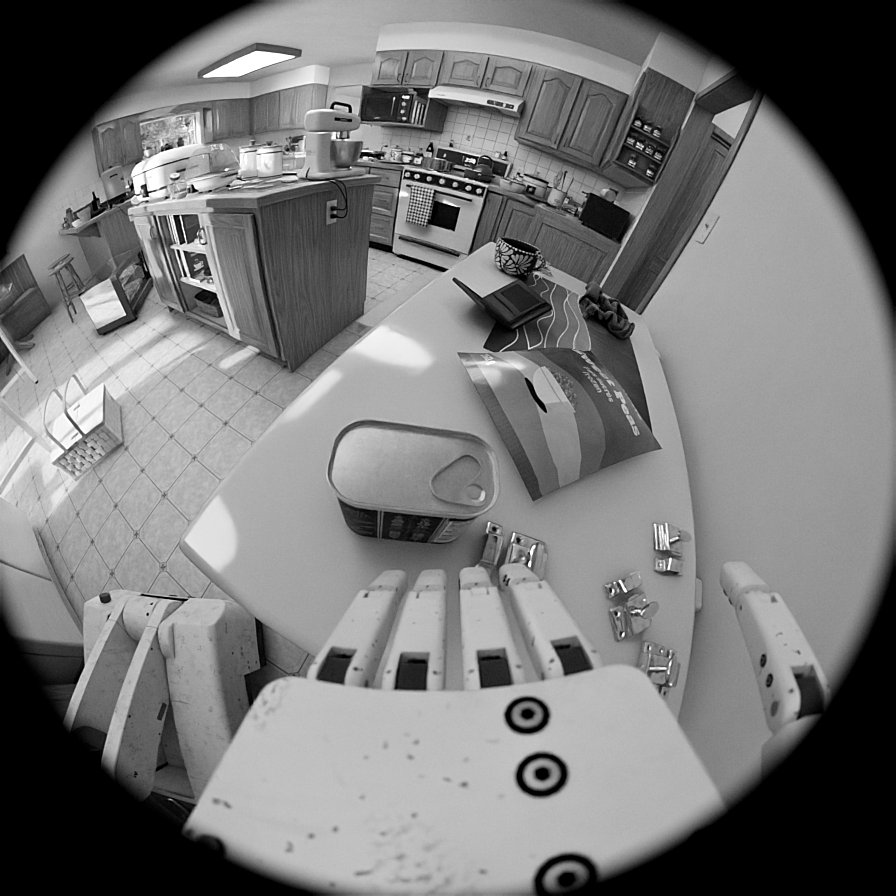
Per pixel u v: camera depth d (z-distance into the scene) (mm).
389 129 1844
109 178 731
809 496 152
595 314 534
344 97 3447
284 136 2712
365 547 207
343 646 63
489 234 1992
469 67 1040
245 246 804
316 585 182
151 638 339
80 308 1360
